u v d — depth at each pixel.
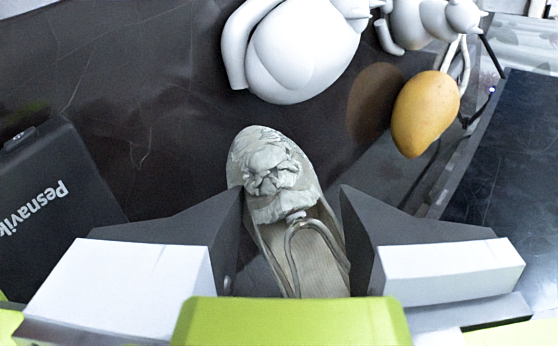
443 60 0.435
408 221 0.092
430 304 0.070
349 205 0.113
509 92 0.493
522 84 0.510
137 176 0.153
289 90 0.166
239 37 0.155
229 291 0.095
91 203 0.113
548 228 0.264
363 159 0.322
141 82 0.139
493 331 0.061
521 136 0.389
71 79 0.115
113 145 0.139
